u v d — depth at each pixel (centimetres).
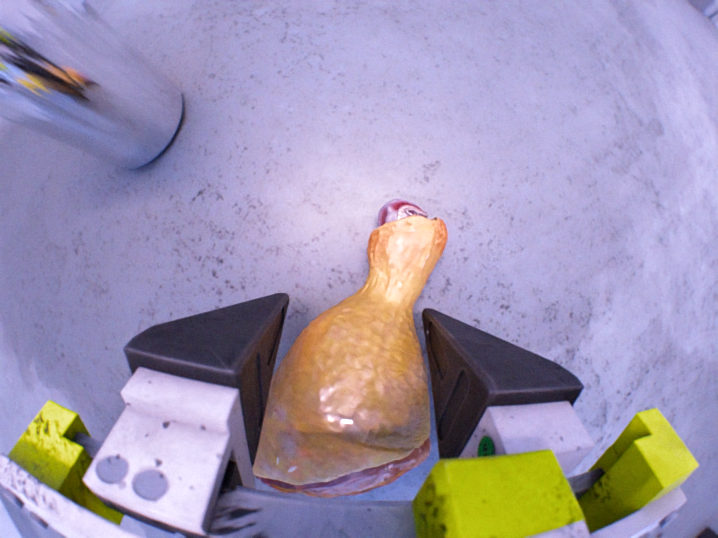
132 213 13.9
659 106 12.6
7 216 14.5
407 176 13.3
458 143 13.2
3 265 14.5
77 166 14.1
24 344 14.4
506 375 6.2
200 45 13.8
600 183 12.9
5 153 14.6
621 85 12.7
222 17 13.7
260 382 7.5
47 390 14.3
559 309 13.0
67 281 14.1
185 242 13.7
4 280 14.5
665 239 12.7
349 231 13.4
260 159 13.6
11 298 14.4
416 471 13.3
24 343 14.4
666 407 12.6
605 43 12.7
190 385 5.3
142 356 5.3
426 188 13.3
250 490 5.2
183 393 5.1
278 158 13.5
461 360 7.5
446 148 13.2
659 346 12.7
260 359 7.2
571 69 12.9
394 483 13.3
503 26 13.1
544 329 13.0
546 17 12.9
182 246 13.7
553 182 13.0
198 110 13.7
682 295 12.6
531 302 13.1
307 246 13.5
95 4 14.3
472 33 13.2
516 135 13.1
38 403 14.3
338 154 13.4
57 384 14.2
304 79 13.5
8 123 14.7
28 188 14.4
